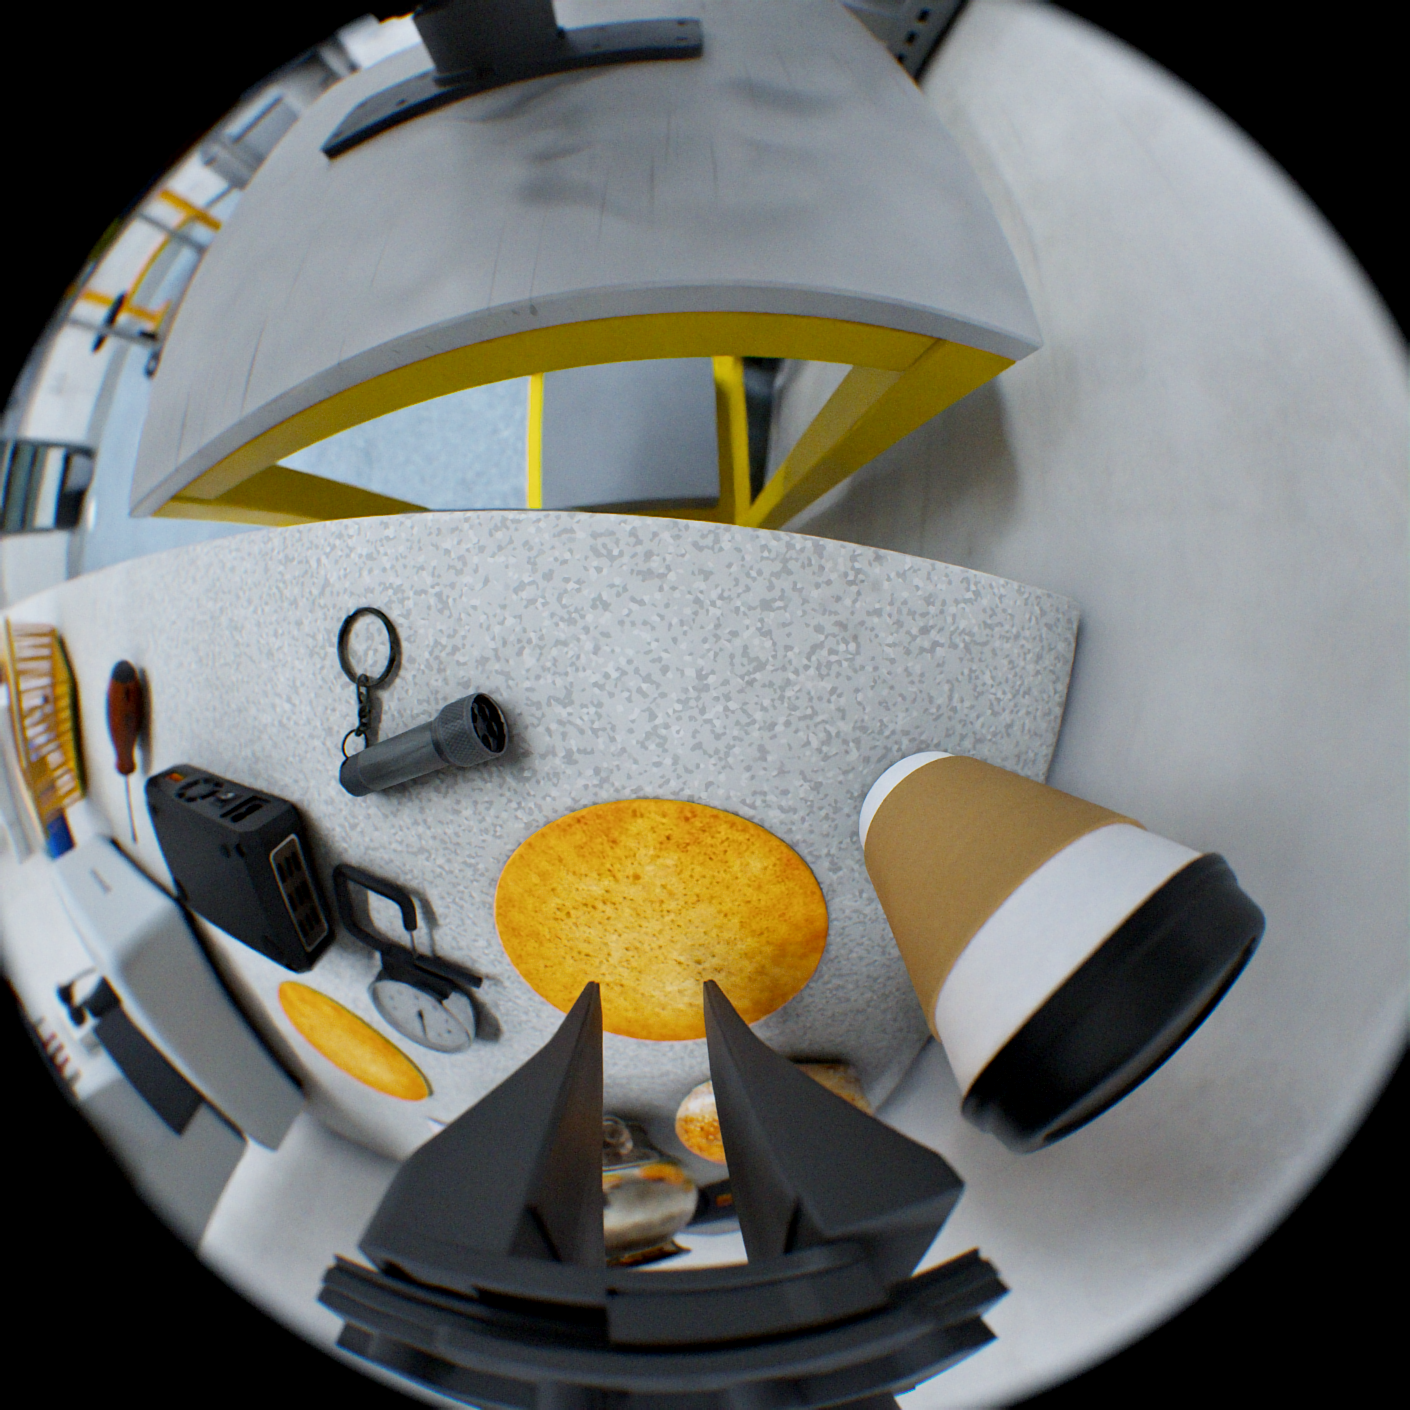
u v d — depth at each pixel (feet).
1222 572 0.231
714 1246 0.689
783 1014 0.505
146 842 0.380
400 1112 0.573
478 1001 0.473
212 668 0.344
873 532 1.158
